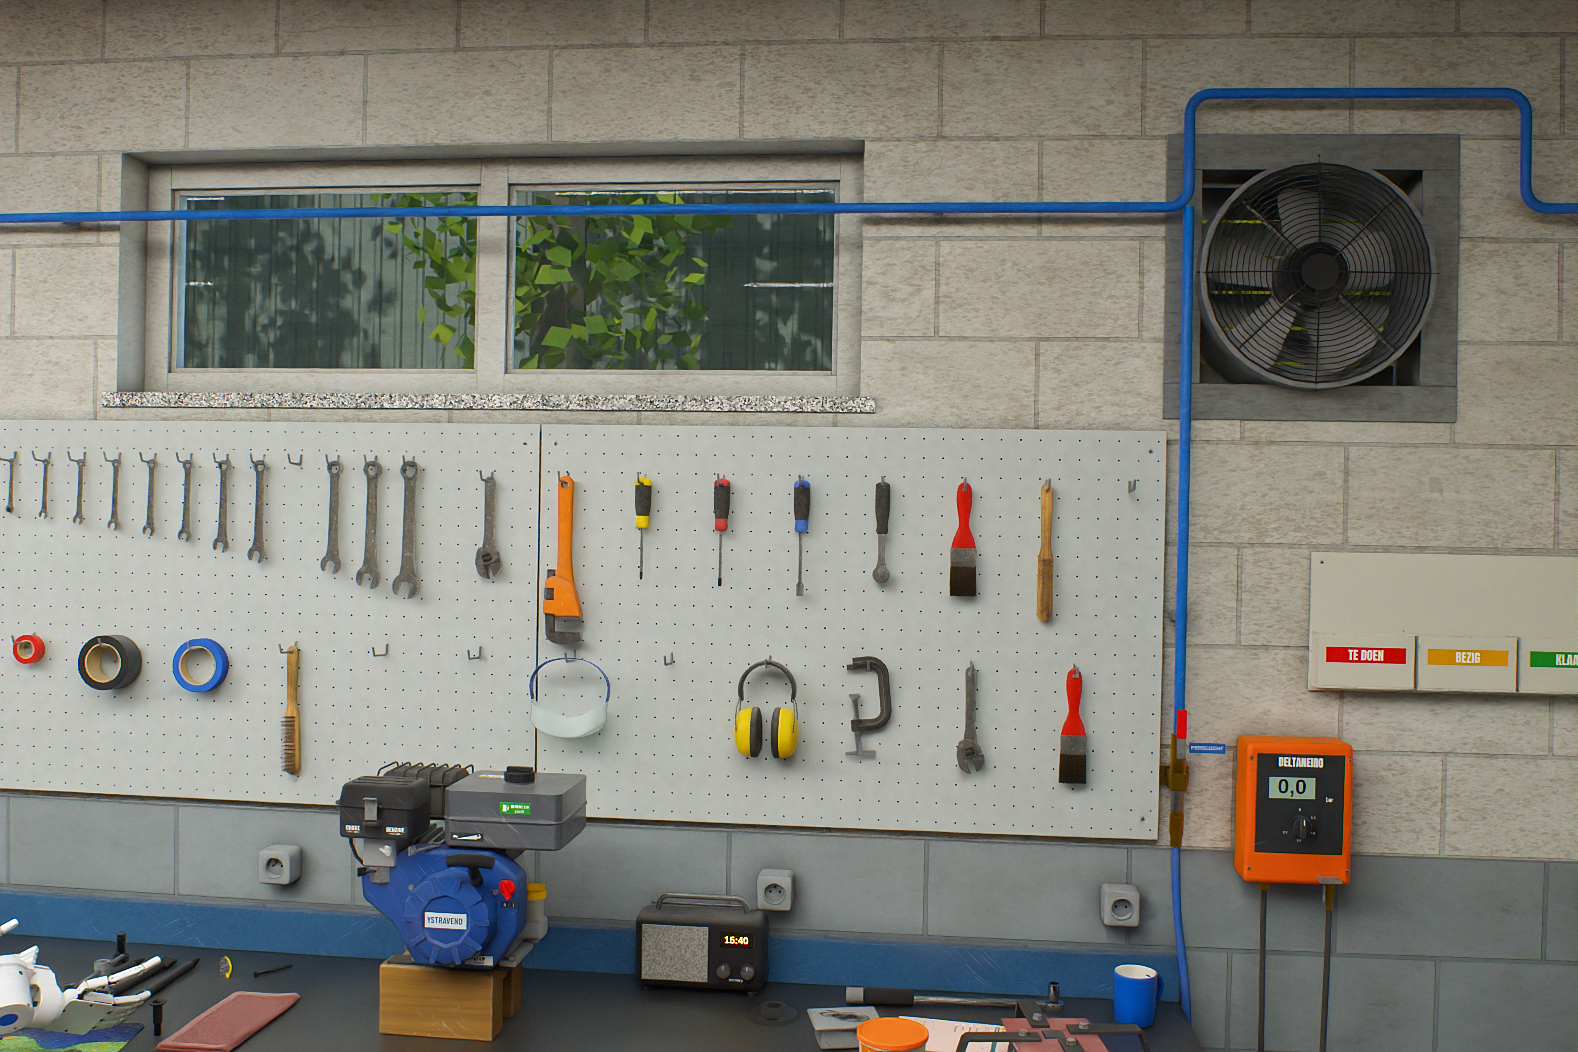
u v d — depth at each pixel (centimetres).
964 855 261.8
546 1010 246.3
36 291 281.2
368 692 271.8
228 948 275.4
